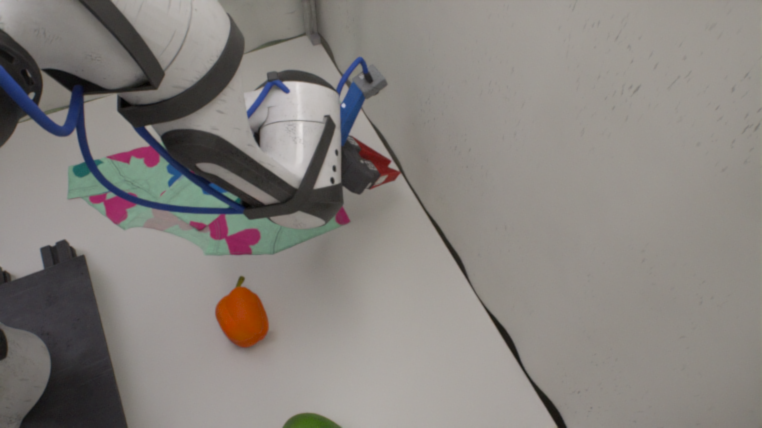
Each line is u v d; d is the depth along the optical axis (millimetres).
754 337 417
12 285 834
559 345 707
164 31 376
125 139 1038
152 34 370
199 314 867
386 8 823
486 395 816
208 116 444
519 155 621
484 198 759
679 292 479
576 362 693
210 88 428
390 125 1000
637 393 593
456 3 625
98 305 870
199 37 404
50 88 1031
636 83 432
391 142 1030
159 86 408
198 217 946
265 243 931
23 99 304
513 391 820
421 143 880
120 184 981
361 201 982
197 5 401
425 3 691
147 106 426
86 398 753
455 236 912
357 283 901
